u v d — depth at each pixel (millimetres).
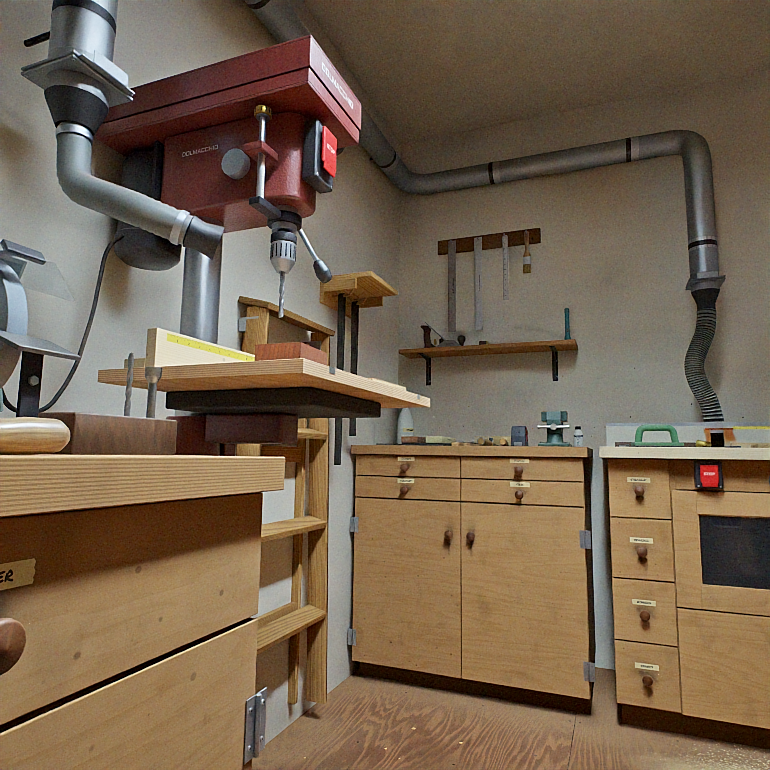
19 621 361
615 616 1847
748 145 2397
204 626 521
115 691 428
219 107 1057
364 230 2527
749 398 2279
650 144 2428
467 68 2422
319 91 1022
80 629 402
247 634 581
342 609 2196
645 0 2048
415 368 2829
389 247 2809
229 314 1610
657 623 1801
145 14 1352
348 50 2324
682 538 1805
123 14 1290
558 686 1911
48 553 381
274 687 1750
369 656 2169
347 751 1664
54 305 1103
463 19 2150
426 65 2407
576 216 2628
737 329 2326
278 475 617
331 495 2145
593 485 2455
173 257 1205
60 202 1124
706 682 1733
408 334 2867
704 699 1729
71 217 1146
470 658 2029
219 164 1093
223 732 541
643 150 2446
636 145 2448
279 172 1050
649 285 2472
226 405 920
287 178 1047
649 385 2422
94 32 975
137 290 1299
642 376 2437
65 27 957
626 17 2129
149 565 463
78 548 403
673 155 2503
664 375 2405
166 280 1385
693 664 1751
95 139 1206
